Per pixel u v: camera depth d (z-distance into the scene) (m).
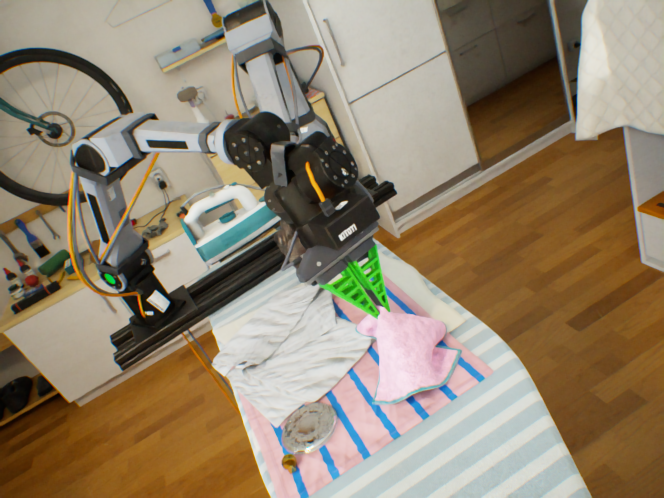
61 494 2.174
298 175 0.622
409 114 2.594
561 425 1.556
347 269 0.676
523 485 0.524
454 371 0.676
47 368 2.466
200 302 1.041
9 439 2.666
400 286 0.871
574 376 1.674
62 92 2.542
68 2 2.429
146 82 2.656
